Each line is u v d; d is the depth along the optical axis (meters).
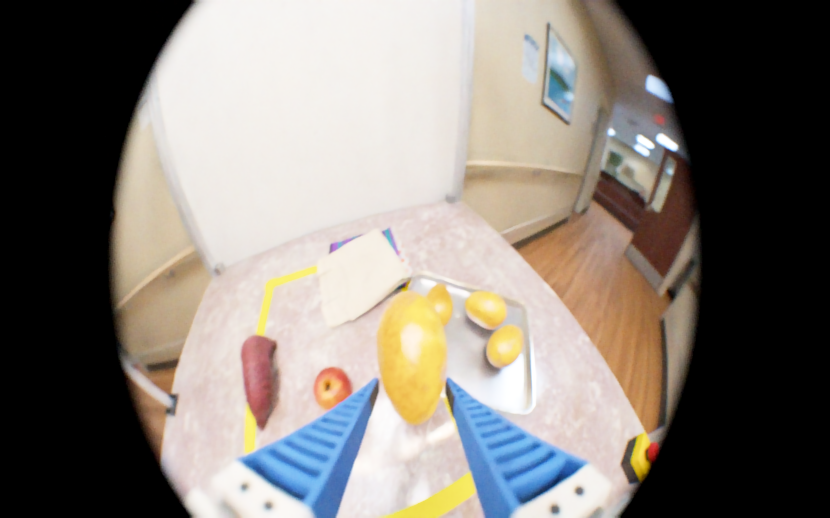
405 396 0.102
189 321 0.548
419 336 0.114
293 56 0.286
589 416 0.156
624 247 1.787
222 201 0.383
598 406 0.158
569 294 1.224
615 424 0.109
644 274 1.136
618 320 0.874
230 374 0.233
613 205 3.001
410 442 0.209
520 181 1.173
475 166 0.844
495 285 0.426
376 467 0.180
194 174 0.271
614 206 2.967
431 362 0.108
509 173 1.077
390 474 0.174
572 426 0.161
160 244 0.285
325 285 0.420
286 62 0.286
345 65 0.367
